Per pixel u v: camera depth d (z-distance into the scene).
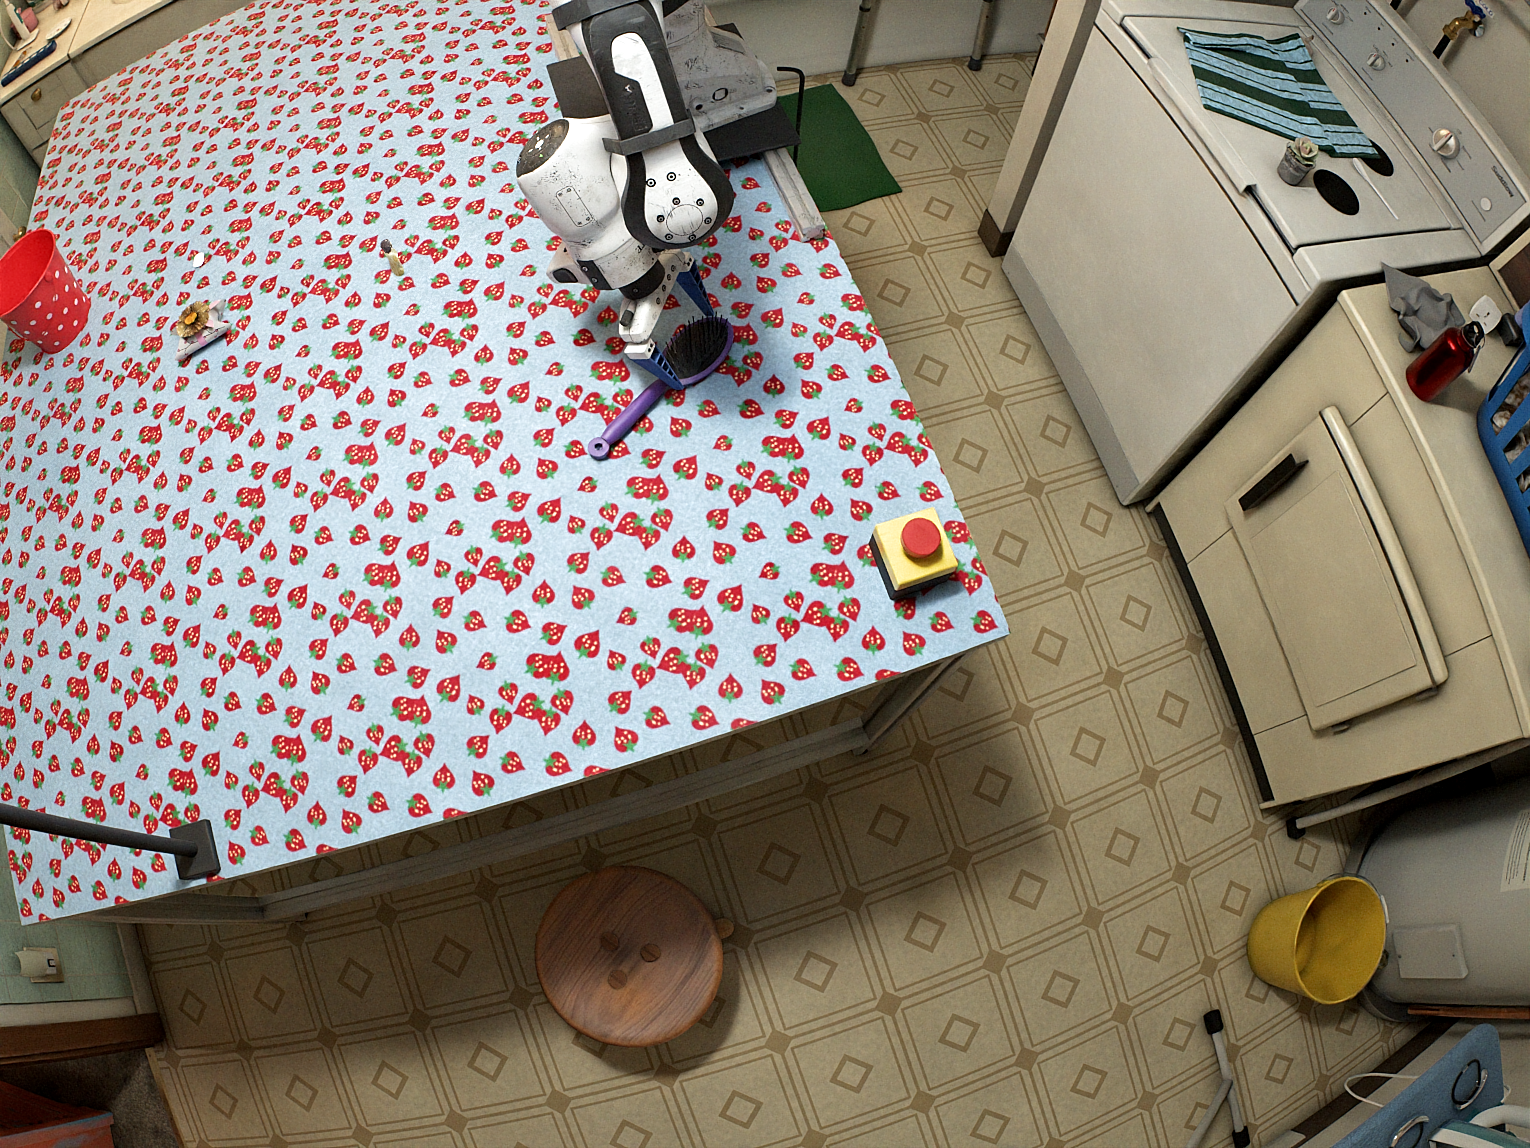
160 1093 1.533
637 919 1.485
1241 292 1.347
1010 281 2.173
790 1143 1.594
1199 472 1.731
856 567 1.007
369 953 1.687
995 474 2.040
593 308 1.103
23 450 1.039
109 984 1.462
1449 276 1.176
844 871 1.772
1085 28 1.482
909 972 1.710
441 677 0.959
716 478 1.035
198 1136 1.512
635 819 1.588
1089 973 1.706
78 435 1.046
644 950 1.468
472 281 1.115
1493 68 1.110
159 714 0.932
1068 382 2.065
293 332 1.092
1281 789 1.684
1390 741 1.302
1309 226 1.177
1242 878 1.763
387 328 1.093
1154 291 1.602
